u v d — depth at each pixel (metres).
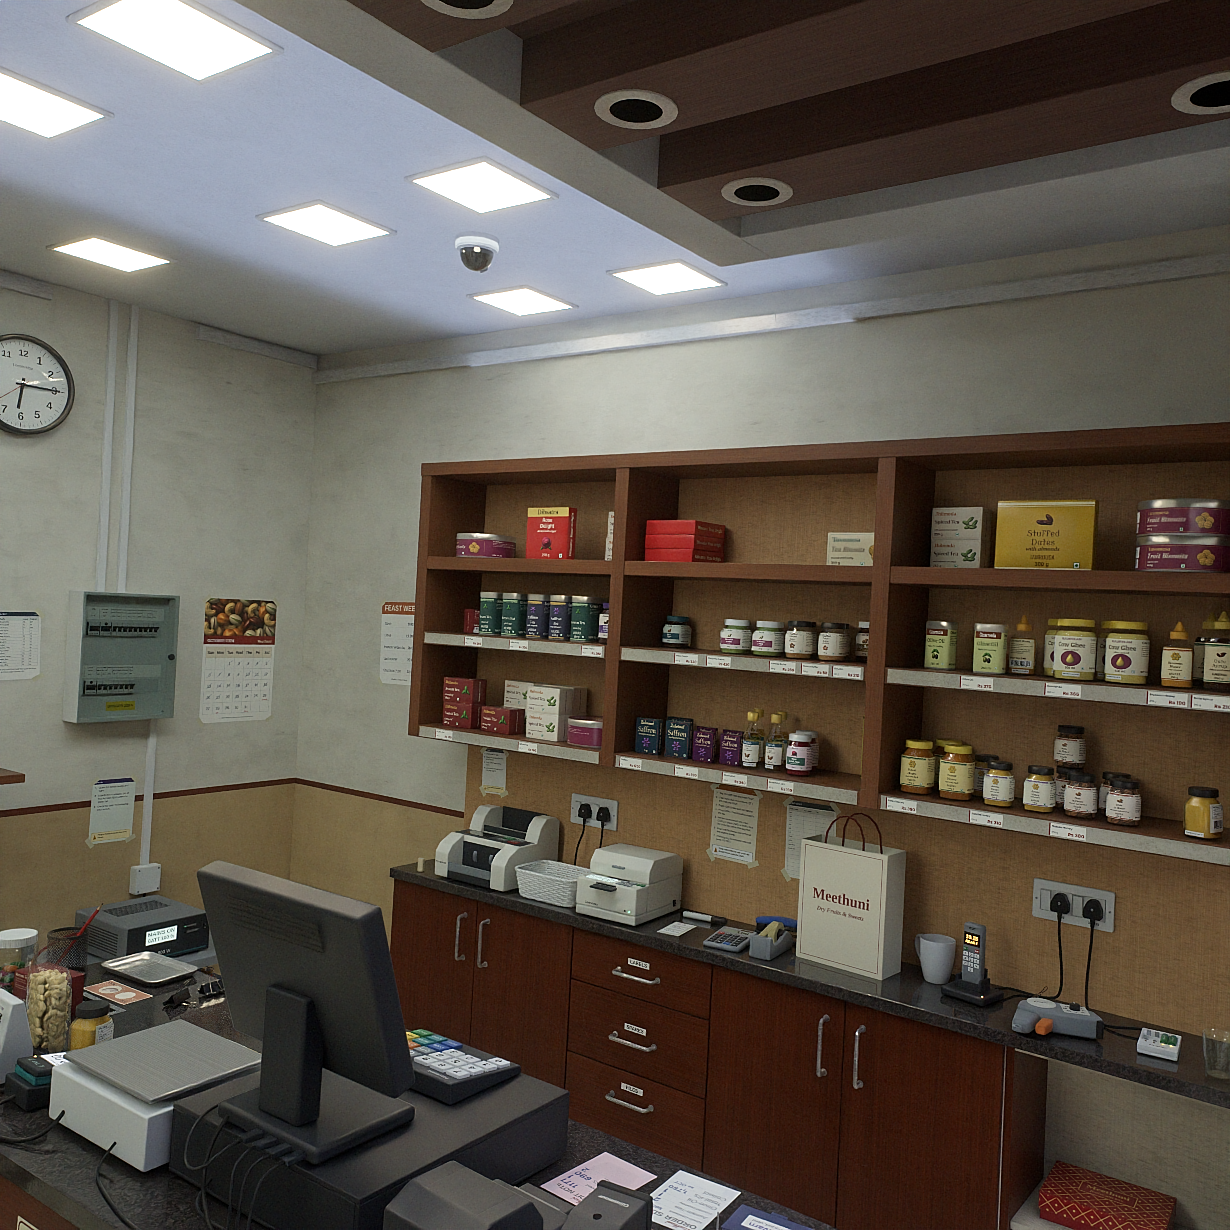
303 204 2.667
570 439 3.594
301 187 2.567
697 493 3.286
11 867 3.515
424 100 1.804
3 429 3.422
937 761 2.740
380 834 4.062
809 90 1.699
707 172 2.053
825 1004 2.692
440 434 3.944
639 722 3.158
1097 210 2.455
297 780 4.348
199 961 3.579
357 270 3.187
